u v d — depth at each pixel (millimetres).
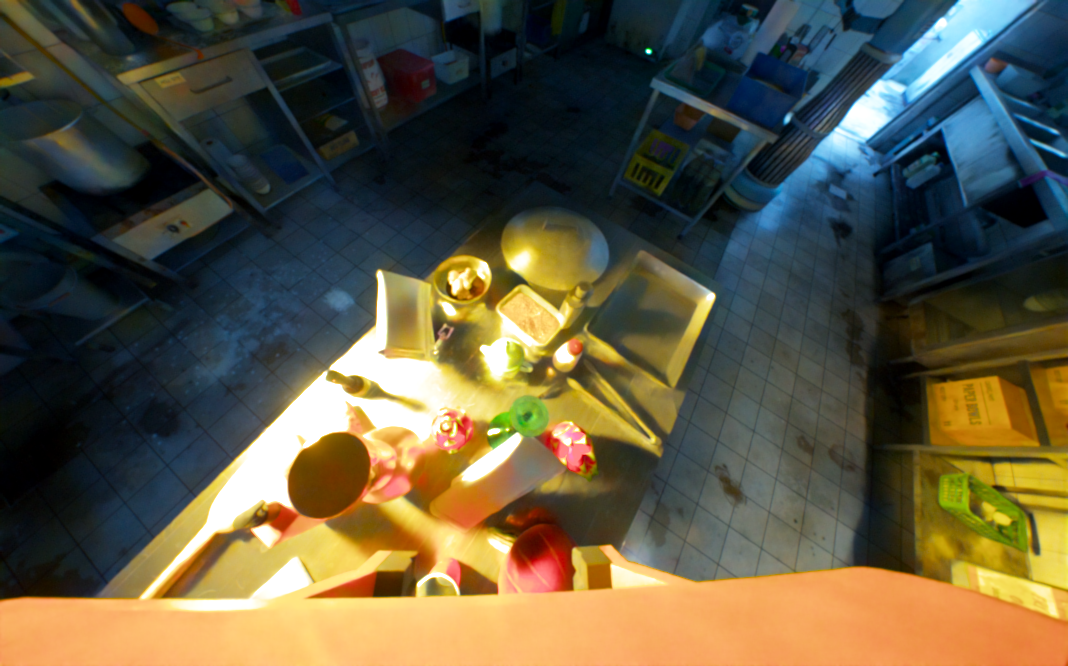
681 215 1890
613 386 639
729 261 2009
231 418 1225
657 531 1225
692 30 3287
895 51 1335
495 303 697
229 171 1555
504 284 724
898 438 1551
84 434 1128
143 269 1483
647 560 1174
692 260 1967
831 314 1907
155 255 1260
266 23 1174
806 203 2464
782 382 1624
